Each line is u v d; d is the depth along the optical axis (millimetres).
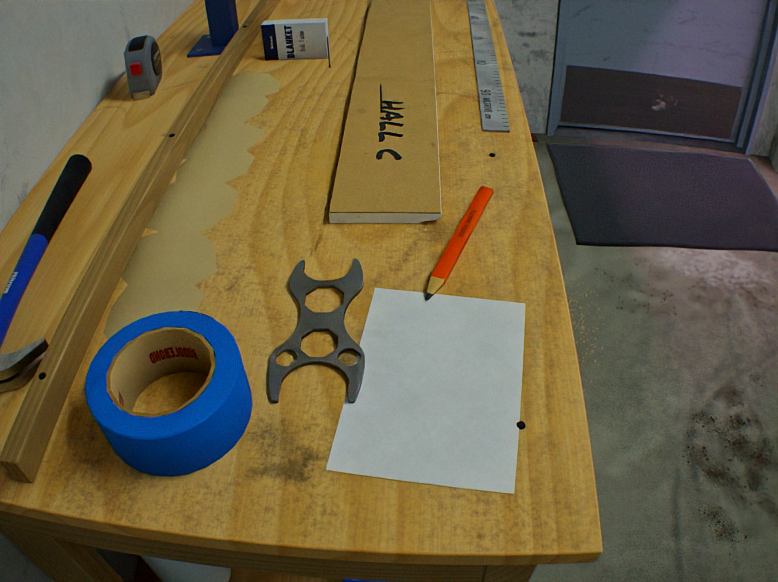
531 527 391
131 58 810
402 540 390
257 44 959
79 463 433
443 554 383
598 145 2305
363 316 528
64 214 639
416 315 525
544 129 2362
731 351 1580
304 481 423
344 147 689
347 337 506
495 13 1031
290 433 451
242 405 441
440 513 402
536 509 400
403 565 447
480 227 603
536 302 531
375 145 689
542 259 569
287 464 433
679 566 1177
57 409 460
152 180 635
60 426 457
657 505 1286
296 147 718
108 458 437
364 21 1009
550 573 1202
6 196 655
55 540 613
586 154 2259
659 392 1503
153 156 670
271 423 457
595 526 387
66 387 475
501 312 524
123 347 448
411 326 517
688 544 1210
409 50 878
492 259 571
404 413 458
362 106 756
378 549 386
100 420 402
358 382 474
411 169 653
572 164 2210
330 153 704
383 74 820
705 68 2123
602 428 1443
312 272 568
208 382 424
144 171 649
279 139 734
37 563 684
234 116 780
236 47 883
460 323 517
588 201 2051
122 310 543
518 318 518
